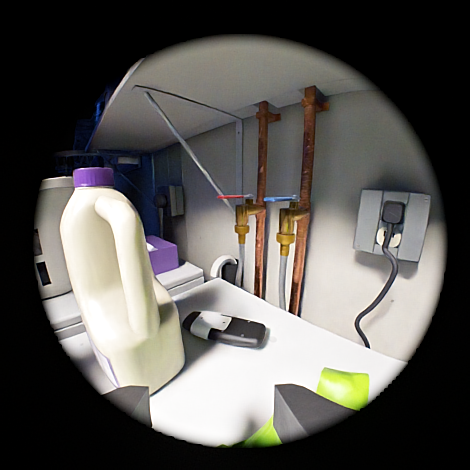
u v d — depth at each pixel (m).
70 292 0.371
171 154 0.744
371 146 0.286
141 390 0.076
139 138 0.602
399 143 0.254
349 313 0.370
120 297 0.179
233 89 0.309
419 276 0.270
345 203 0.338
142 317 0.152
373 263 0.323
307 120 0.312
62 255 0.339
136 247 0.141
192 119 0.457
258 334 0.252
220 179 0.566
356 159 0.308
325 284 0.398
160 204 0.708
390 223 0.235
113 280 0.179
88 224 0.159
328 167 0.346
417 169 0.245
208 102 0.362
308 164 0.331
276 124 0.401
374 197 0.259
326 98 0.316
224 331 0.261
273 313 0.335
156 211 0.959
